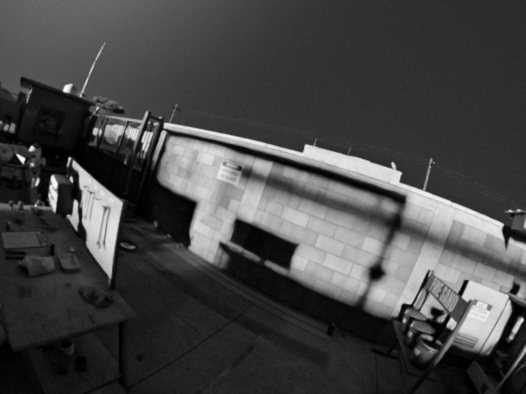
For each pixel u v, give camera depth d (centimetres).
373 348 217.7
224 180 355.8
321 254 282.9
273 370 159.8
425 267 222.9
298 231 299.0
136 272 238.4
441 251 215.7
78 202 112.6
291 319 259.0
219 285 292.1
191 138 397.8
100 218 95.3
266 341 201.3
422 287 221.1
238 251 335.1
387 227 250.5
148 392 96.5
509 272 163.1
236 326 212.8
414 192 237.4
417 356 126.8
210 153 374.0
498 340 135.0
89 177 106.1
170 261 306.1
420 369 120.3
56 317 55.6
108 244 90.1
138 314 170.8
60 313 58.9
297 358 184.1
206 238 362.9
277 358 178.0
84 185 109.2
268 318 247.7
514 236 165.6
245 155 344.6
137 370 110.5
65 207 112.3
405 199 242.8
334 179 284.0
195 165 386.4
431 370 109.0
